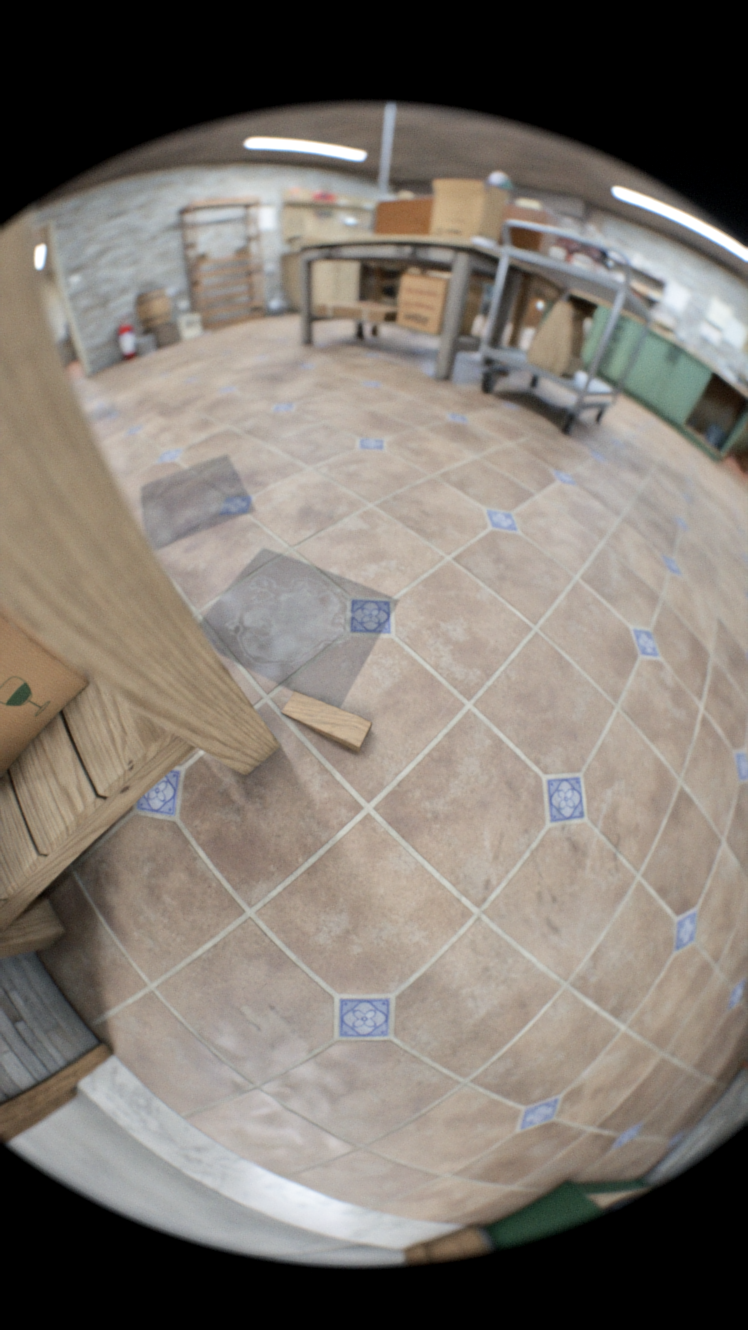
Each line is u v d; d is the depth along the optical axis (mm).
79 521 95
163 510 693
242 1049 285
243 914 382
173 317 1773
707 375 1080
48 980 263
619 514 819
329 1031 313
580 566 683
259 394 1025
